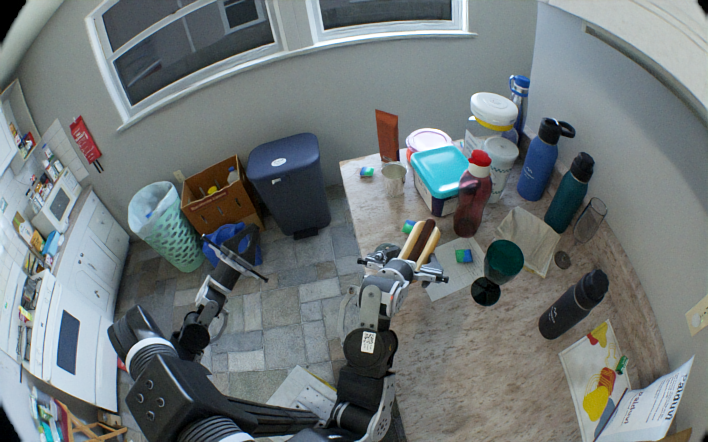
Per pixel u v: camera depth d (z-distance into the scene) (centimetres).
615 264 48.3
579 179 51.3
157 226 138.8
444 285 61.9
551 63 58.2
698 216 20.2
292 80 149.7
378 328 42.3
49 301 76.7
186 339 46.2
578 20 38.7
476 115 67.8
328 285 167.2
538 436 35.4
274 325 153.4
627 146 40.8
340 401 39.6
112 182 157.5
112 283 162.6
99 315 128.7
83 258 130.6
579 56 45.7
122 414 104.5
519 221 68.6
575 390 39.1
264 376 133.6
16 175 68.1
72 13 43.1
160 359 24.3
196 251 177.5
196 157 171.0
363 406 37.1
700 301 17.8
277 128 172.8
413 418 44.3
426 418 43.9
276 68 141.1
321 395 85.4
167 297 169.7
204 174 175.7
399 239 71.3
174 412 20.0
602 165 52.1
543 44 57.4
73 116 100.9
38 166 101.2
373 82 161.8
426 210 76.2
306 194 165.3
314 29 131.6
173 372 24.2
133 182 166.1
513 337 51.4
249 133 169.9
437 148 75.6
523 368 46.4
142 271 187.1
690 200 22.5
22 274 69.9
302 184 158.3
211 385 31.3
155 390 21.4
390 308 39.6
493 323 54.4
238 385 129.9
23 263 75.9
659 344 29.3
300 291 166.3
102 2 56.0
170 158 164.1
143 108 132.4
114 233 178.5
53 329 71.2
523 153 84.0
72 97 90.4
